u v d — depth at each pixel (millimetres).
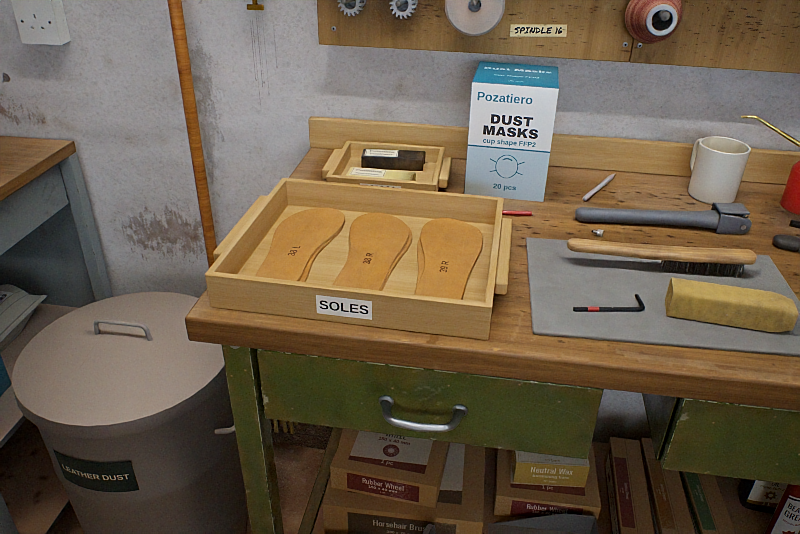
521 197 1137
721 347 795
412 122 1305
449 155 1288
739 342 803
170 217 1511
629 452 1445
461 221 1038
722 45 1102
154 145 1422
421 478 1273
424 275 903
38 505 1514
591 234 1039
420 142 1284
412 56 1239
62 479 1260
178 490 1260
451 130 1262
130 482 1202
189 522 1323
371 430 933
